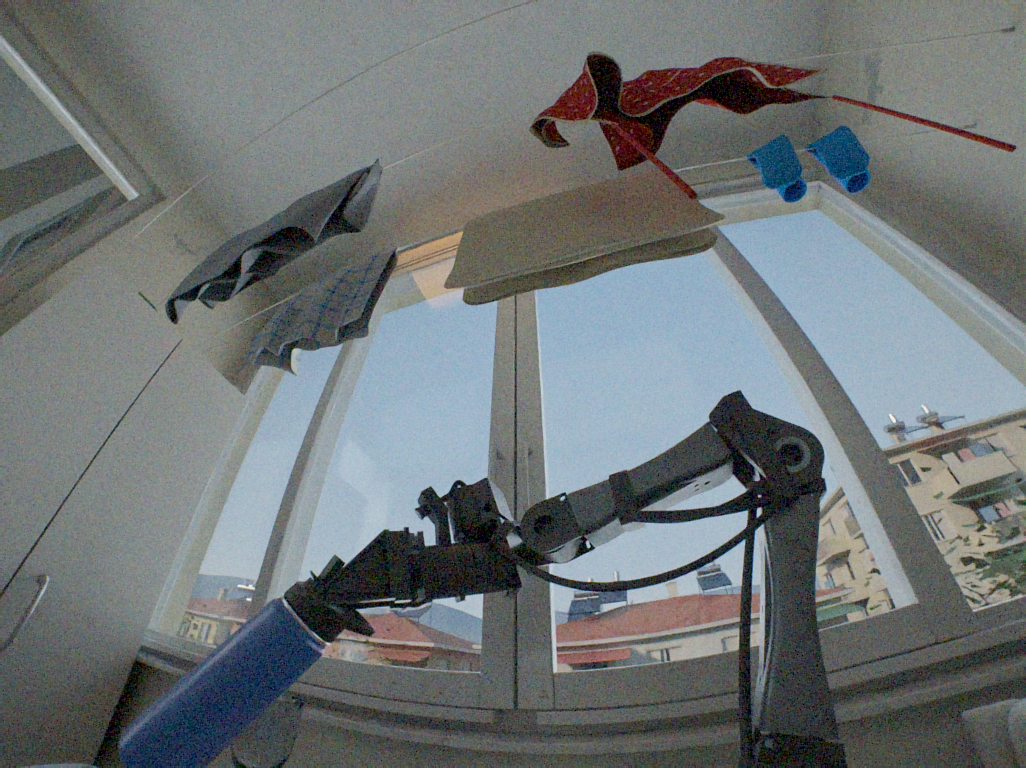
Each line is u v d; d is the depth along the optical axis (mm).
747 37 892
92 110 824
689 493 362
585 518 362
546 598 503
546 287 611
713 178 1179
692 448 356
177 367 835
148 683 554
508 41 958
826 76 921
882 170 854
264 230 514
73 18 700
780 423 316
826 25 822
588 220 598
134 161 981
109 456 620
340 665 506
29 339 492
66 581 479
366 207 657
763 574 273
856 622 338
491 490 445
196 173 1179
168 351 813
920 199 753
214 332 1309
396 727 398
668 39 930
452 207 1421
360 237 1497
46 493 484
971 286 595
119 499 621
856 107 857
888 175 838
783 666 208
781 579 247
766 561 272
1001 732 168
